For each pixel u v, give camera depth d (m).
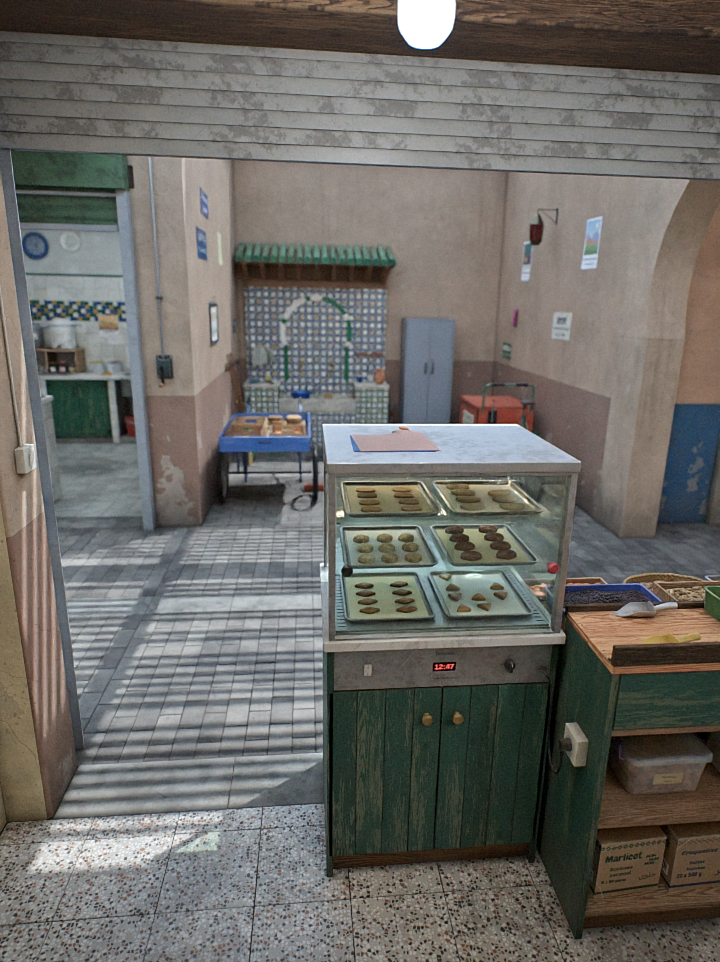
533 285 7.034
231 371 6.879
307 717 2.847
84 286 8.007
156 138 2.013
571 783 1.886
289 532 5.113
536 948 1.846
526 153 2.126
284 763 2.561
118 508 5.604
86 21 1.762
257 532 5.097
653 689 1.653
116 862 2.097
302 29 1.784
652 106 2.099
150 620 3.684
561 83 2.044
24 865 2.079
